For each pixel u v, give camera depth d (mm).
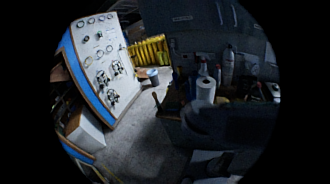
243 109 87
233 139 91
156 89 2505
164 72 3228
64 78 706
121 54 1799
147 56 3989
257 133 56
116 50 1643
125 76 2011
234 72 659
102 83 1443
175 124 692
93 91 1254
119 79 1843
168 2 296
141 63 4383
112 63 1538
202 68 622
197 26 354
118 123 1795
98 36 1118
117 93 1822
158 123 1624
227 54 521
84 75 1042
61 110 1154
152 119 1729
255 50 404
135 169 931
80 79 971
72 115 1115
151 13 370
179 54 794
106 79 1525
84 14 1280
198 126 145
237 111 94
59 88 1245
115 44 1576
